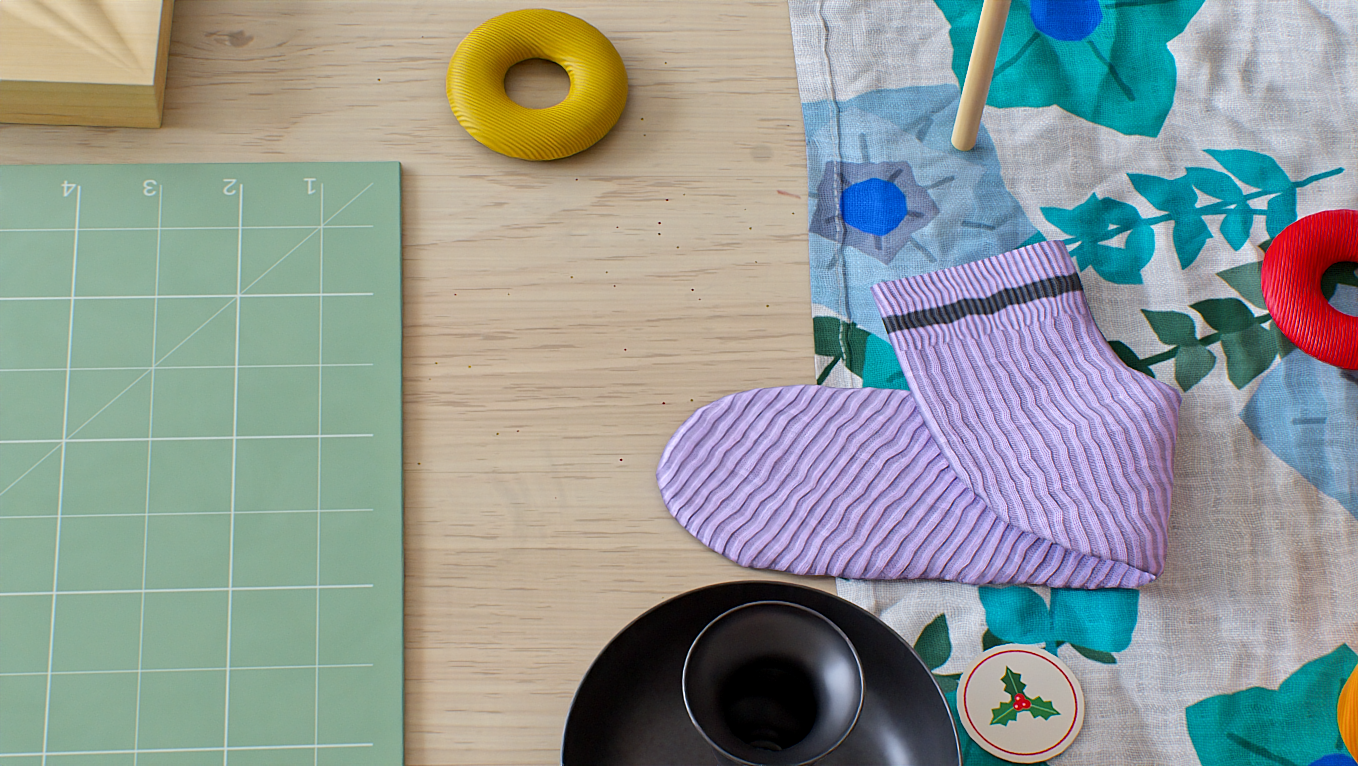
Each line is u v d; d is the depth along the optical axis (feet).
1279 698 2.822
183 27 3.154
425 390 2.944
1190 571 2.886
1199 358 3.012
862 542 2.866
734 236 3.059
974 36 3.205
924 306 3.008
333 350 2.950
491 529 2.869
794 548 2.861
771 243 3.057
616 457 2.918
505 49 3.124
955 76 3.176
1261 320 3.039
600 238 3.048
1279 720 2.810
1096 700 2.809
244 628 2.790
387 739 2.741
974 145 3.131
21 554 2.816
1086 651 2.835
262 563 2.826
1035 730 2.786
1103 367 2.970
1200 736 2.797
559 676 2.794
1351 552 2.907
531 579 2.844
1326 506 2.932
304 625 2.795
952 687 2.808
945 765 2.689
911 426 2.936
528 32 3.134
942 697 2.673
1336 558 2.903
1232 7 3.245
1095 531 2.834
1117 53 3.204
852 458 2.913
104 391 2.912
